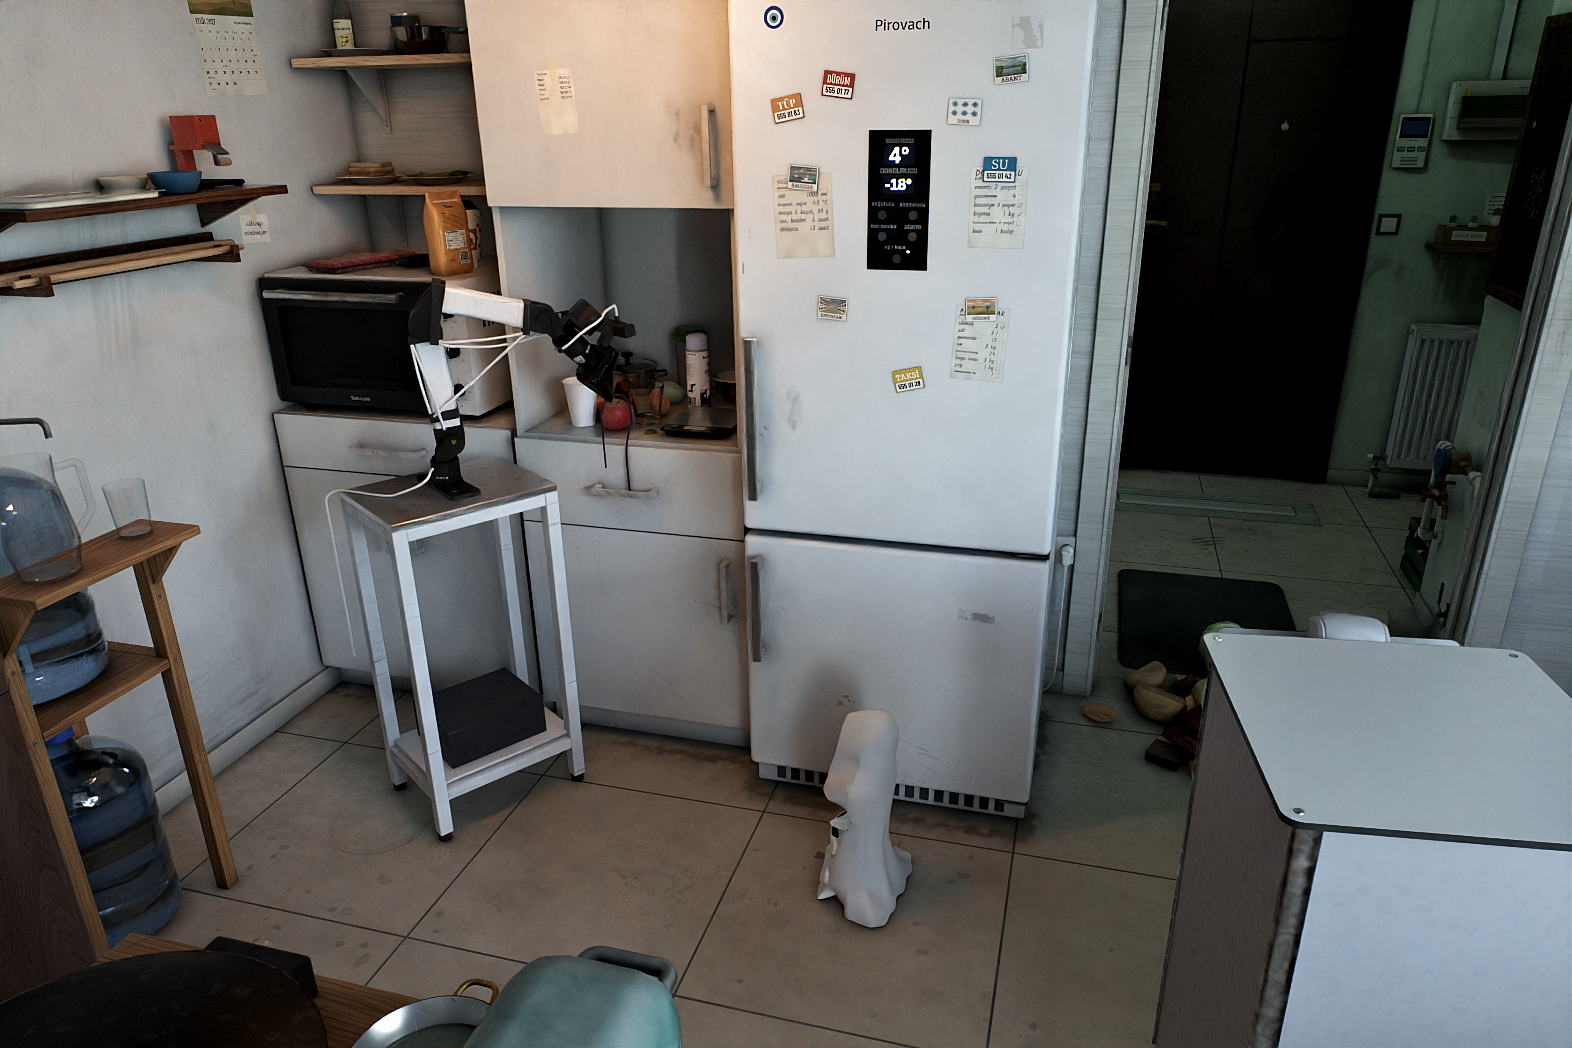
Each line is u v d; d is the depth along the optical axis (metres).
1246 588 3.736
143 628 2.533
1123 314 2.676
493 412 2.827
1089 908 2.277
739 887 2.354
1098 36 2.271
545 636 2.836
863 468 2.279
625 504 2.620
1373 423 4.619
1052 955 2.153
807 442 2.293
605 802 2.650
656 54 2.207
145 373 2.475
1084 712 2.975
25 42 2.133
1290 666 1.470
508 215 2.493
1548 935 1.174
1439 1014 1.235
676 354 3.041
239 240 2.709
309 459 2.878
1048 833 2.512
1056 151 1.949
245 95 2.686
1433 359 4.351
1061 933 2.210
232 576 2.788
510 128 2.352
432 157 3.054
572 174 2.351
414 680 2.353
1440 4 4.025
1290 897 1.202
